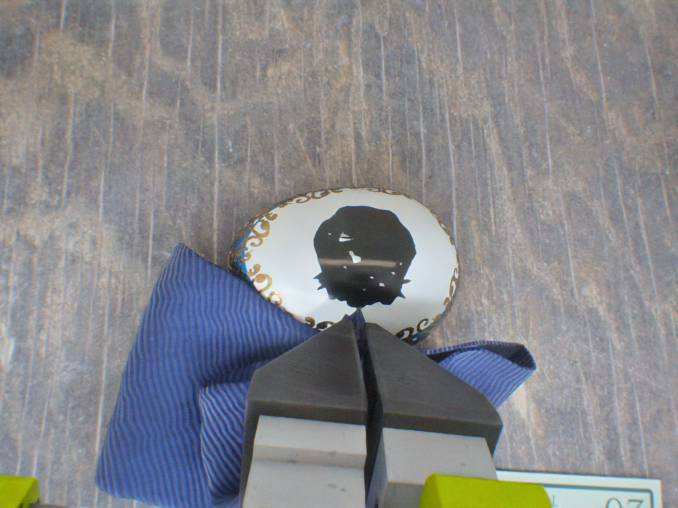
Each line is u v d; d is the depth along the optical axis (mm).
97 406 198
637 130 269
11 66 221
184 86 232
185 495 192
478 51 263
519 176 251
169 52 235
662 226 259
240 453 188
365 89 248
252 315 194
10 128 215
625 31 283
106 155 219
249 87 238
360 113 244
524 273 240
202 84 234
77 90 224
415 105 250
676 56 285
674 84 280
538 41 271
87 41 229
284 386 111
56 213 211
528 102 262
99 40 230
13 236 206
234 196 225
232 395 186
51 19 229
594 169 260
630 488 225
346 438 104
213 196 223
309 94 242
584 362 236
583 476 223
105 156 219
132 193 218
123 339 204
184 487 192
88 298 206
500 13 271
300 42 247
